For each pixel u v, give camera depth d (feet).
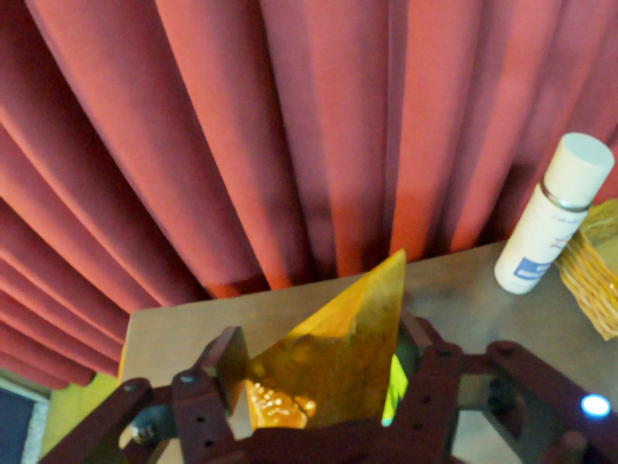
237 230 1.754
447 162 1.341
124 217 1.392
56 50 0.801
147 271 1.601
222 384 0.327
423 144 1.281
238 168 1.203
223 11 0.797
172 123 1.138
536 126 1.359
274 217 1.448
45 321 2.084
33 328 1.982
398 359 0.407
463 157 1.499
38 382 2.906
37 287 1.757
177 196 1.333
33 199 1.196
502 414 0.258
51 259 1.594
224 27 0.828
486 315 1.121
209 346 0.403
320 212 1.626
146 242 1.560
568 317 1.043
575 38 0.990
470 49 0.962
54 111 0.959
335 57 1.005
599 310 0.949
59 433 2.860
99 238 1.329
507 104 1.144
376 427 0.212
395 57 1.168
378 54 1.060
